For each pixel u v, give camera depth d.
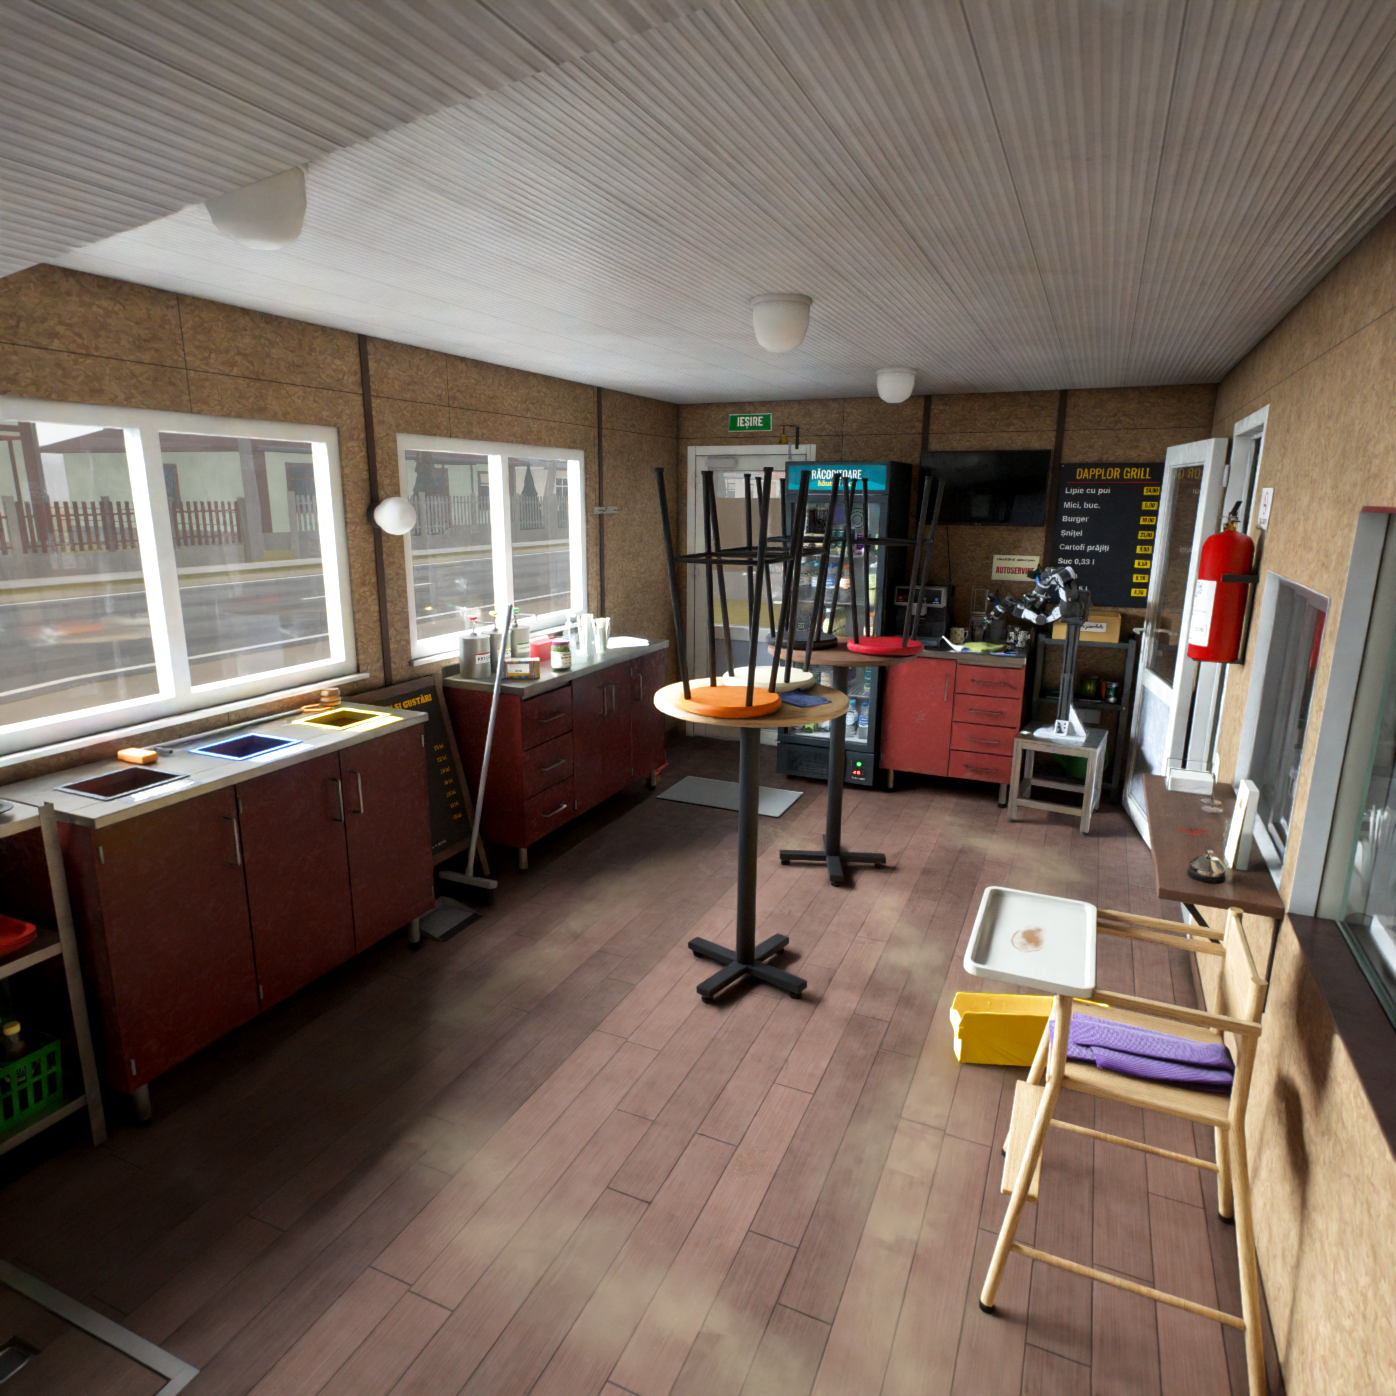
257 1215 2.169
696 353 3.800
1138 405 4.871
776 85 1.314
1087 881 4.074
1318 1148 1.650
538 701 3.973
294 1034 2.883
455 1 0.679
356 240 2.145
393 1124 2.477
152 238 2.157
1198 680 4.102
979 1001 2.807
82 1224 2.144
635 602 5.688
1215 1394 1.764
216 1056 2.771
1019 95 1.344
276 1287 1.976
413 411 3.716
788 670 3.017
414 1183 2.268
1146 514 4.952
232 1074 2.686
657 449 5.750
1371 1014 1.635
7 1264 2.034
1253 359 3.560
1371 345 1.897
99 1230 2.127
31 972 2.445
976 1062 2.762
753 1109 2.546
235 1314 1.912
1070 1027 1.999
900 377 4.183
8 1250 2.073
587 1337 1.862
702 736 6.448
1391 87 1.323
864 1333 1.876
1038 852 4.400
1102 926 2.060
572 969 3.282
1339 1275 1.477
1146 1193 2.260
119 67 0.719
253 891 2.656
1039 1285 1.995
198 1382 1.770
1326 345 2.314
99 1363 1.808
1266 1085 2.072
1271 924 2.188
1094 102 1.368
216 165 0.897
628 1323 1.893
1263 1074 2.111
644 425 5.558
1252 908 2.097
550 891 3.922
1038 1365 1.814
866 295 2.677
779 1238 2.110
